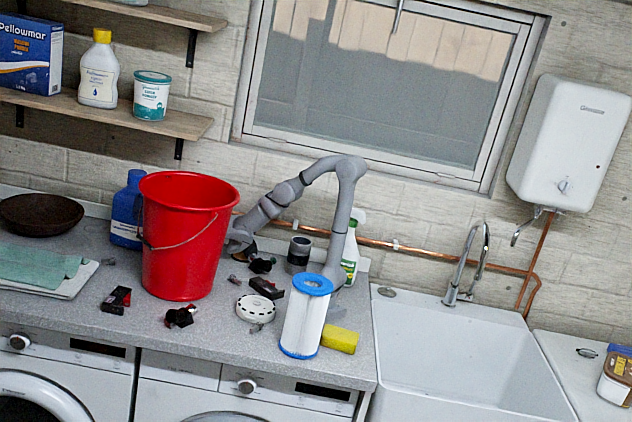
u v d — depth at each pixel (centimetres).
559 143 175.5
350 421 168.5
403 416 164.8
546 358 197.4
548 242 208.8
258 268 195.0
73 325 154.0
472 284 209.1
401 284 217.1
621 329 220.0
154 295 171.7
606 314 218.1
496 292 216.7
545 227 202.4
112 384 167.3
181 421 171.7
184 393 167.4
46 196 203.1
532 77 188.7
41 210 201.2
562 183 178.4
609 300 215.9
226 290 183.3
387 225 208.9
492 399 216.7
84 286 169.7
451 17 187.9
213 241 167.2
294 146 205.2
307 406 166.8
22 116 199.7
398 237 210.4
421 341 210.4
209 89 194.3
